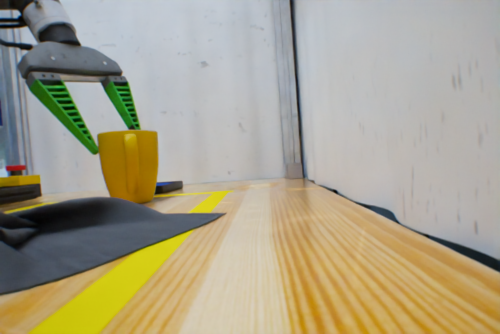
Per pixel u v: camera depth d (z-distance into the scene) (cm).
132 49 85.8
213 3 84.7
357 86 32.7
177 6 84.8
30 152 88.4
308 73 59.6
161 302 12.6
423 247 17.2
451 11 16.6
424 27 18.7
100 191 80.8
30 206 54.7
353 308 11.0
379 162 29.9
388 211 77.0
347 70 34.6
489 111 14.5
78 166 88.5
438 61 17.8
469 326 9.4
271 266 15.9
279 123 84.2
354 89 33.3
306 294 12.4
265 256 17.6
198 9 85.3
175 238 23.4
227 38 84.5
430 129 18.8
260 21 84.4
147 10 85.9
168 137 86.5
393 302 11.2
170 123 86.4
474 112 15.5
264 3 83.9
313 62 55.3
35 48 45.5
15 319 12.0
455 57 16.6
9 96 83.8
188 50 85.0
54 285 15.3
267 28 84.0
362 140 32.6
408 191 21.4
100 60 54.2
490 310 10.3
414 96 20.0
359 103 32.6
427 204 19.5
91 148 46.3
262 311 11.3
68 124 45.5
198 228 26.5
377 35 28.2
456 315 10.1
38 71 45.3
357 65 32.4
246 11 84.5
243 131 85.3
